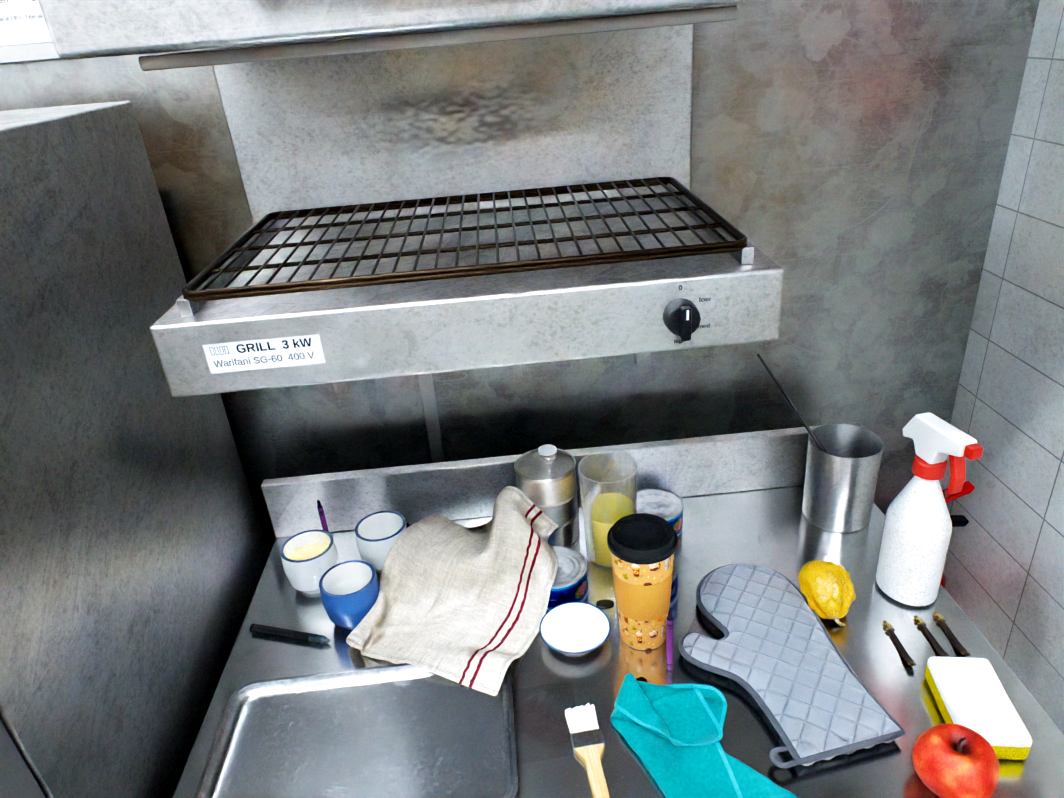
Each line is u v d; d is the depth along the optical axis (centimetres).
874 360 123.1
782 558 105.2
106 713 73.3
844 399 126.1
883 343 121.7
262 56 64.5
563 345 72.6
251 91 93.3
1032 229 105.1
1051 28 98.2
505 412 123.3
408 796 76.9
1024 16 100.6
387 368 72.6
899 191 110.4
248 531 114.3
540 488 104.7
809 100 103.8
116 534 78.0
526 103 95.9
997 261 113.2
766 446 116.4
